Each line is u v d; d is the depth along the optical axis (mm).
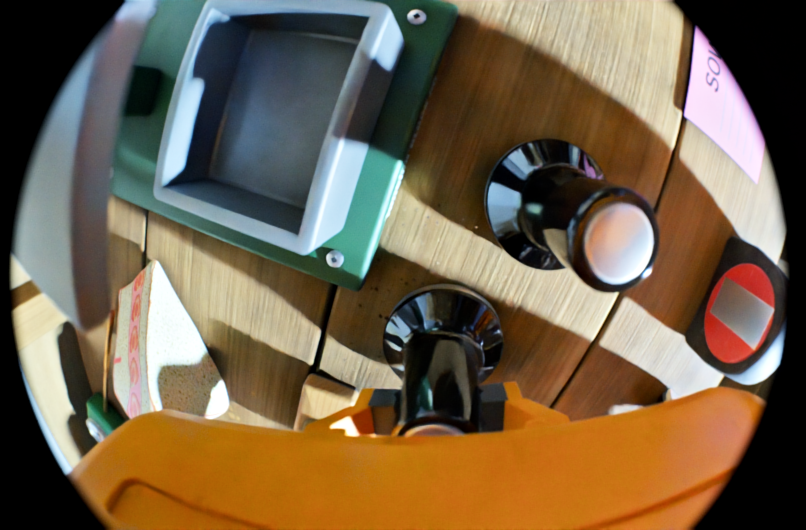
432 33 117
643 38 107
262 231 115
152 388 145
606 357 165
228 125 138
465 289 161
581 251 78
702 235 134
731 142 110
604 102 125
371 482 64
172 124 107
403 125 133
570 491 52
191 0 118
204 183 138
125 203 178
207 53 103
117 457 60
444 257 161
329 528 50
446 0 120
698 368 158
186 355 179
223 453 72
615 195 71
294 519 52
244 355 198
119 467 56
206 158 140
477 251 158
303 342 188
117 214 182
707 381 160
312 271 159
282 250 158
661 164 128
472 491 58
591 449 63
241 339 195
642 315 155
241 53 124
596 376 170
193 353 185
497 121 137
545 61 124
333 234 137
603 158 134
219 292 186
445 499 57
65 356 256
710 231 132
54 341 235
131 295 182
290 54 124
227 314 190
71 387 268
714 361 119
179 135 114
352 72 94
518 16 118
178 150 117
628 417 71
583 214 75
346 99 97
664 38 103
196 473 62
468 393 114
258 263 176
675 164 127
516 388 118
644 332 157
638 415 70
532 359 172
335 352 187
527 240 134
